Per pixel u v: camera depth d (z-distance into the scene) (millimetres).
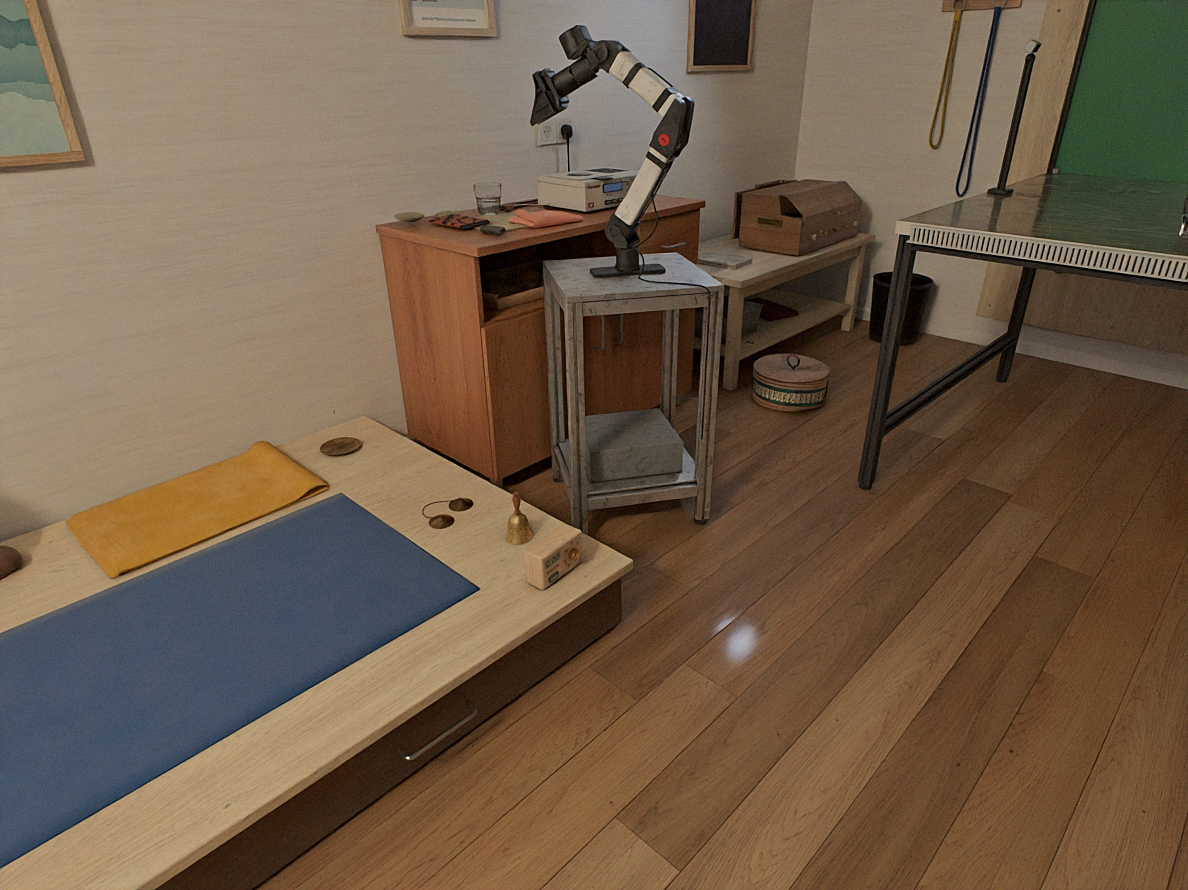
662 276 1968
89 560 1750
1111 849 1285
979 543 2105
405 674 1406
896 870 1257
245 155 1973
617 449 2113
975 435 2713
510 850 1298
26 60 1594
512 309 2226
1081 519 2209
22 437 1807
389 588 1632
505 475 2331
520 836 1322
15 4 1554
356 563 1717
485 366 2147
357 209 2246
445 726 1460
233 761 1234
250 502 1946
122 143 1770
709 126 3324
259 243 2069
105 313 1853
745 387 3147
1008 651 1719
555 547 1616
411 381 2477
